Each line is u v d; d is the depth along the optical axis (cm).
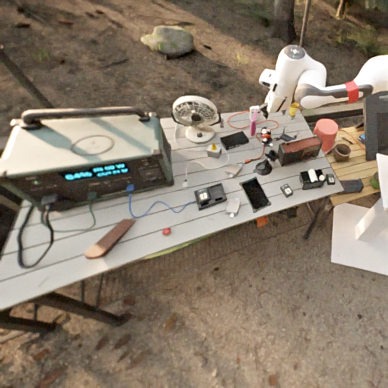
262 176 108.1
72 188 80.2
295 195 105.1
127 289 132.1
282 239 161.3
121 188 87.8
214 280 139.8
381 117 161.6
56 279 74.5
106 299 128.6
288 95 87.4
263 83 85.4
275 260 152.2
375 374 130.9
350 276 156.0
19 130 78.3
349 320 141.5
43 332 119.1
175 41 264.5
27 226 81.9
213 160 108.4
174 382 116.1
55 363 115.7
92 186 82.4
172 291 134.0
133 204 89.9
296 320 136.0
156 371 117.2
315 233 168.7
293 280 147.4
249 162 111.4
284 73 77.8
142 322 125.5
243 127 125.3
